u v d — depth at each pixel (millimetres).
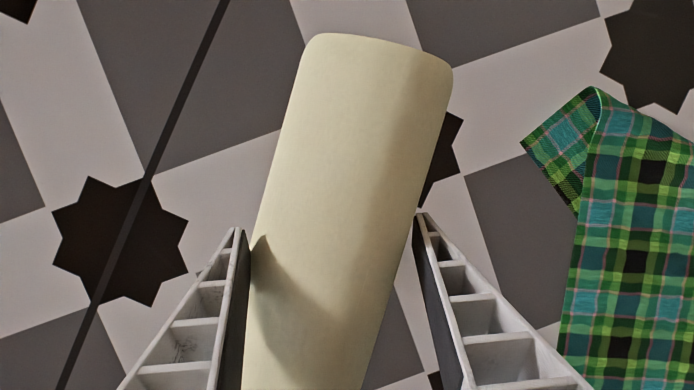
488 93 282
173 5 266
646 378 308
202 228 281
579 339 302
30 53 264
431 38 276
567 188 290
